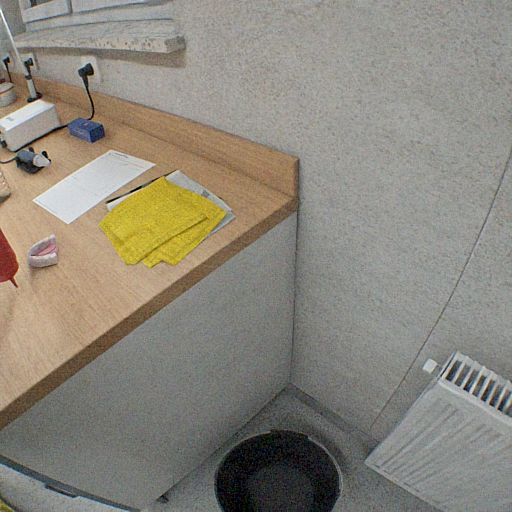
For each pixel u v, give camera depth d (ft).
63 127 2.934
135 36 1.960
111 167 2.315
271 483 3.102
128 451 1.972
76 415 1.477
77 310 1.481
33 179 2.317
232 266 1.860
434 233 1.528
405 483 2.525
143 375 1.733
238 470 2.863
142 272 1.630
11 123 2.549
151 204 1.898
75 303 1.509
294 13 1.326
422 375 2.130
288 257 2.257
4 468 3.016
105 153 2.470
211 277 1.773
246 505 2.937
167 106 2.349
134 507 2.477
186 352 1.926
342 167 1.686
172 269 1.637
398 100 1.285
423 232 1.569
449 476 1.985
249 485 3.093
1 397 1.158
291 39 1.425
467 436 1.607
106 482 1.954
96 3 2.760
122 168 2.293
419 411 1.776
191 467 2.893
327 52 1.357
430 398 1.646
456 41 0.979
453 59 1.030
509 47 0.861
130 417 1.818
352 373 2.710
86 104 3.128
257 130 1.923
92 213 1.968
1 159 2.646
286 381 3.512
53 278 1.621
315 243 2.145
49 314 1.465
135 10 2.583
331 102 1.506
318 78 1.470
